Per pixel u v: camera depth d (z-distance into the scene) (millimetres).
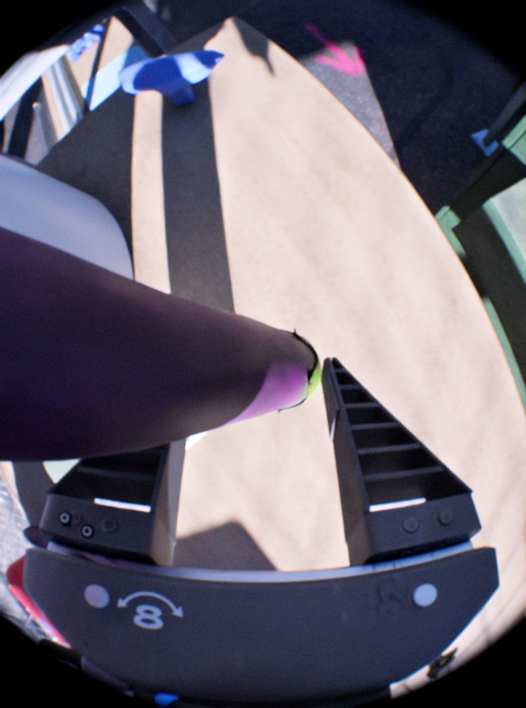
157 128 281
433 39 796
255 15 940
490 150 827
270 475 285
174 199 283
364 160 246
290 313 270
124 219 295
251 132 263
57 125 991
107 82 926
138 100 284
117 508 74
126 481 84
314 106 249
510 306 394
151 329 60
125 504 93
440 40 789
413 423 256
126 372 54
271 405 112
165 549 78
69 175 308
